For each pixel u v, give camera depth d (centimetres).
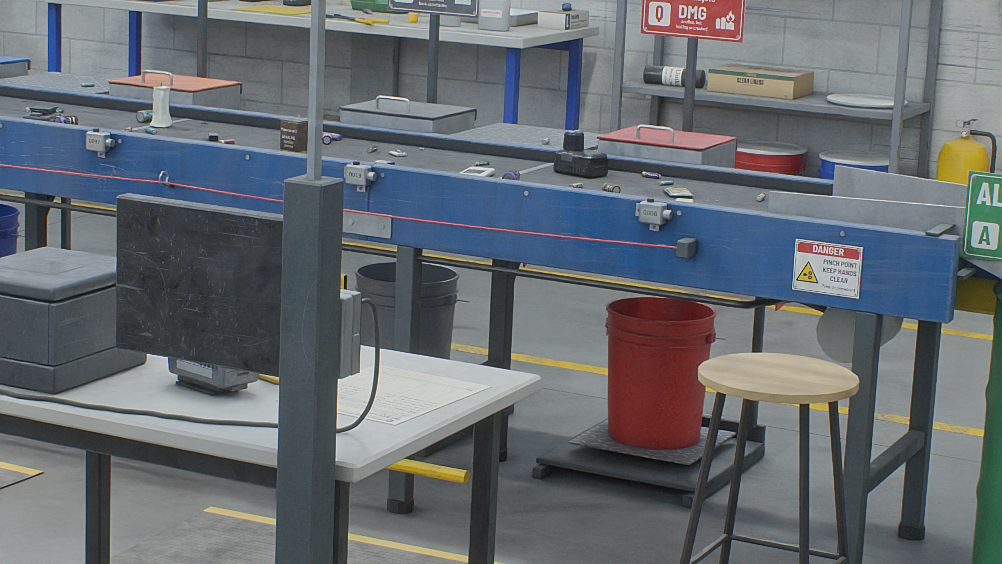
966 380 730.5
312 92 288.8
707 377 460.6
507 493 588.6
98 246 880.7
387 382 346.2
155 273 306.2
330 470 300.6
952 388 719.3
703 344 601.4
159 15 1037.4
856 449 509.8
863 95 876.8
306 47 1004.7
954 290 496.0
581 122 950.1
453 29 889.7
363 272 649.2
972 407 696.9
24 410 327.2
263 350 300.4
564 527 562.9
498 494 587.4
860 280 502.3
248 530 548.0
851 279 502.9
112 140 586.1
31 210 674.0
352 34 987.1
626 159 583.5
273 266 297.3
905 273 497.3
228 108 665.0
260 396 335.3
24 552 526.7
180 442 315.5
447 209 546.7
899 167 890.9
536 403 678.5
